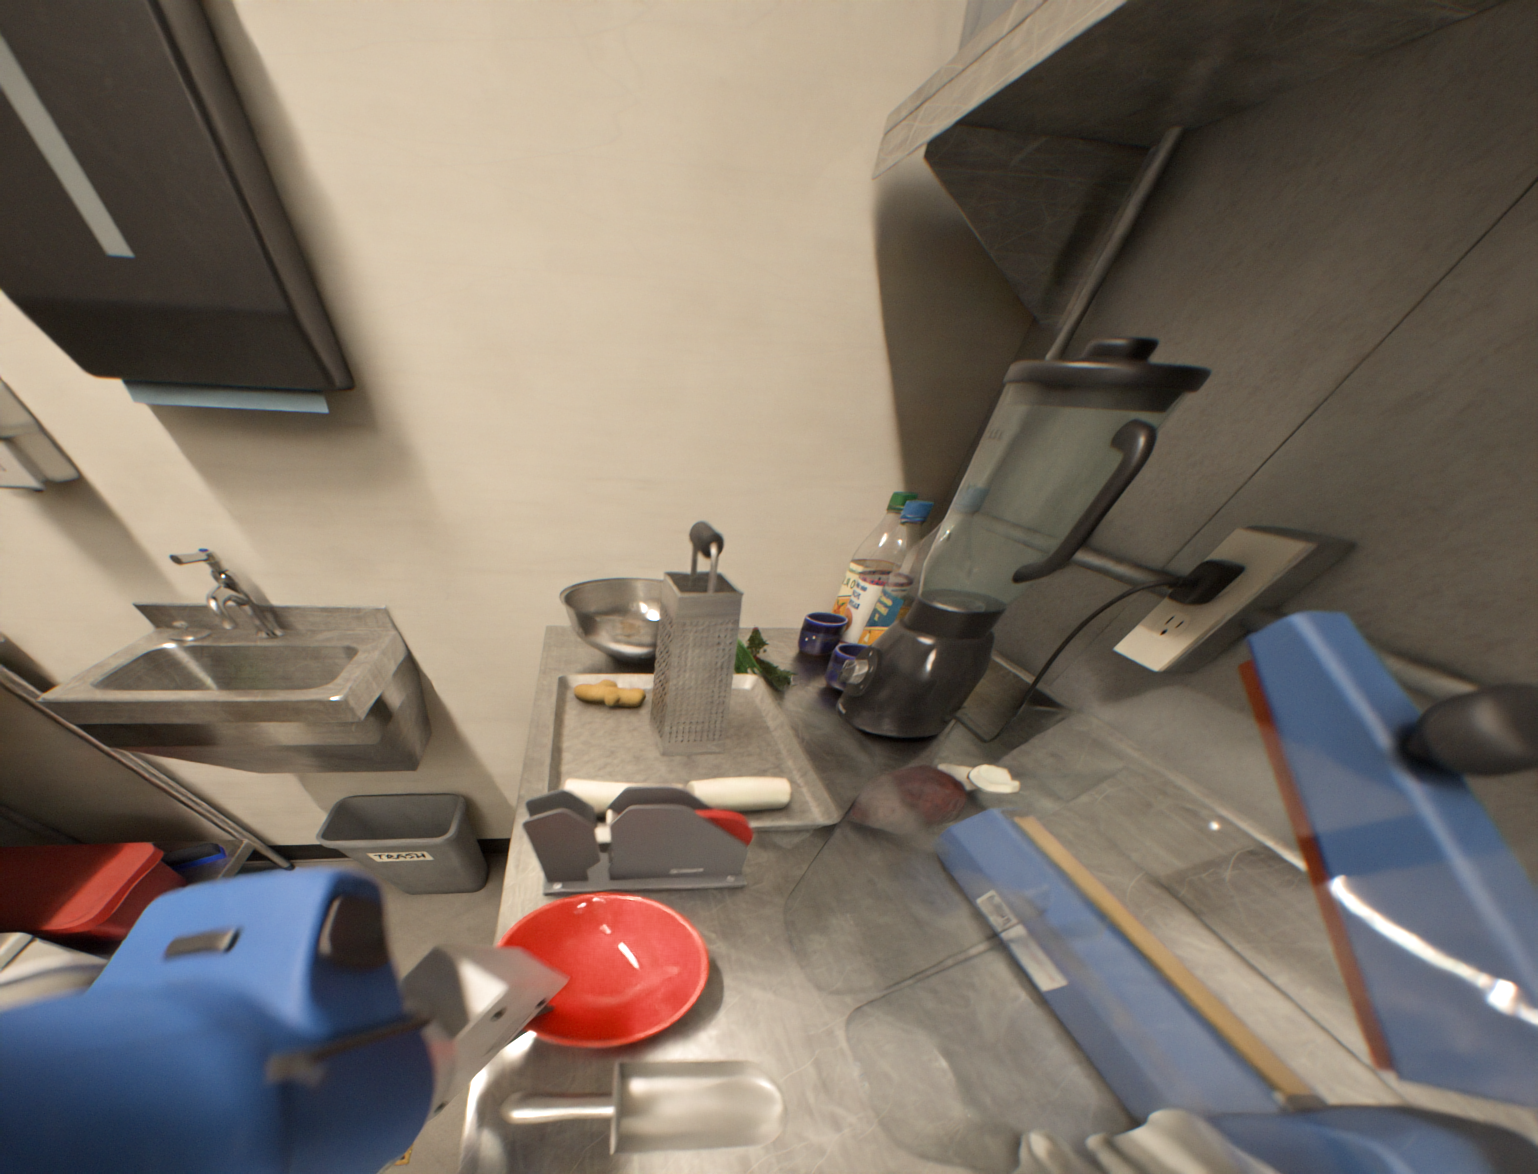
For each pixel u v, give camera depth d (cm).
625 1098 29.3
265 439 60.9
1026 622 60.3
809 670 76.3
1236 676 40.5
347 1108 10.0
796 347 57.1
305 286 47.7
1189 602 38.3
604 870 42.2
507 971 18.1
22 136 36.9
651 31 39.6
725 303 53.5
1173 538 44.1
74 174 38.5
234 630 82.0
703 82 41.8
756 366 58.3
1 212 39.8
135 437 59.8
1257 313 37.4
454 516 70.3
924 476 70.3
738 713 64.4
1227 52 31.4
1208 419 40.9
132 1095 7.1
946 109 36.3
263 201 42.3
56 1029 7.3
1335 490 34.2
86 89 35.4
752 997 34.7
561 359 56.5
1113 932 32.0
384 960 13.2
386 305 51.7
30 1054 6.7
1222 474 40.3
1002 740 61.6
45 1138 6.0
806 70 41.6
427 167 44.5
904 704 56.1
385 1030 11.4
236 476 64.1
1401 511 31.5
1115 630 49.8
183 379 51.1
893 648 53.1
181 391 52.7
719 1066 29.2
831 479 69.7
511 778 125.8
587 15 38.8
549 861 37.4
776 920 39.9
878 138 44.9
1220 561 36.6
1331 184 33.3
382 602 81.0
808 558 79.8
